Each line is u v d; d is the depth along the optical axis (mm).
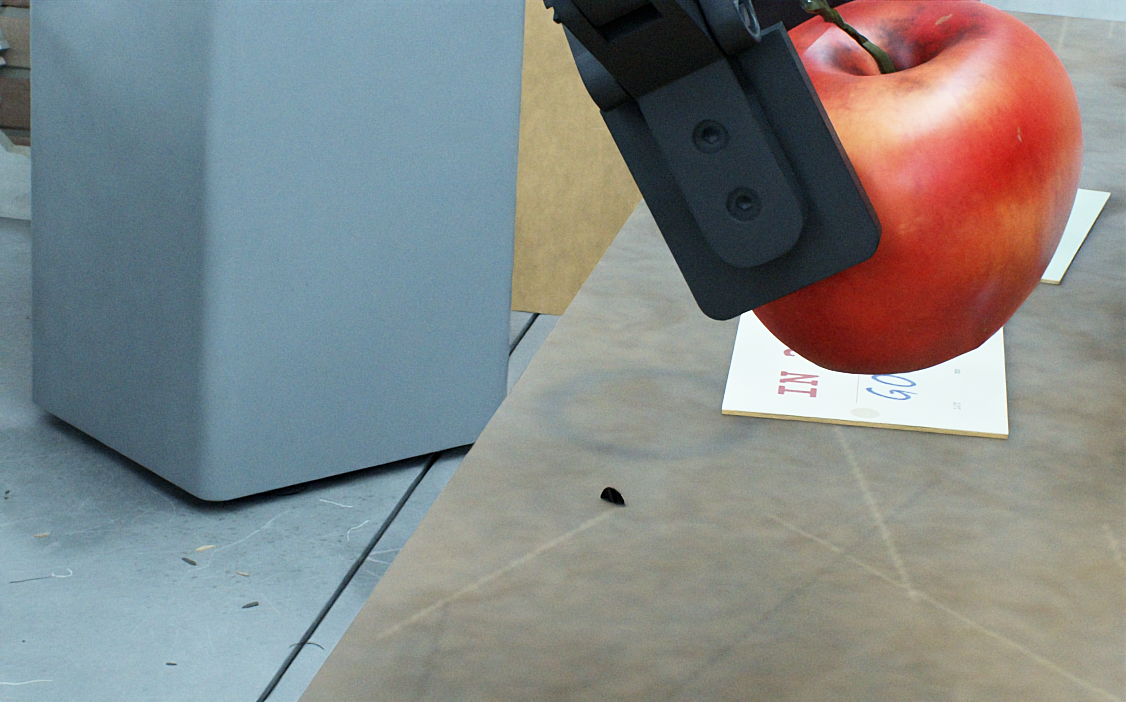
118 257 3002
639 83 485
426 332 3059
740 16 478
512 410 760
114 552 2869
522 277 3597
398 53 2940
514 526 689
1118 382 803
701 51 481
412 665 617
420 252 3025
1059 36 1186
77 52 2999
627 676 617
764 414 764
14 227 3818
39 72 3063
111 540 2896
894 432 759
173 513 2966
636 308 841
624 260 883
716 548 683
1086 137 1042
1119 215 953
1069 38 1184
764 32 491
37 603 2751
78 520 2938
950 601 661
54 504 2972
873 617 651
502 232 3086
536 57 3546
